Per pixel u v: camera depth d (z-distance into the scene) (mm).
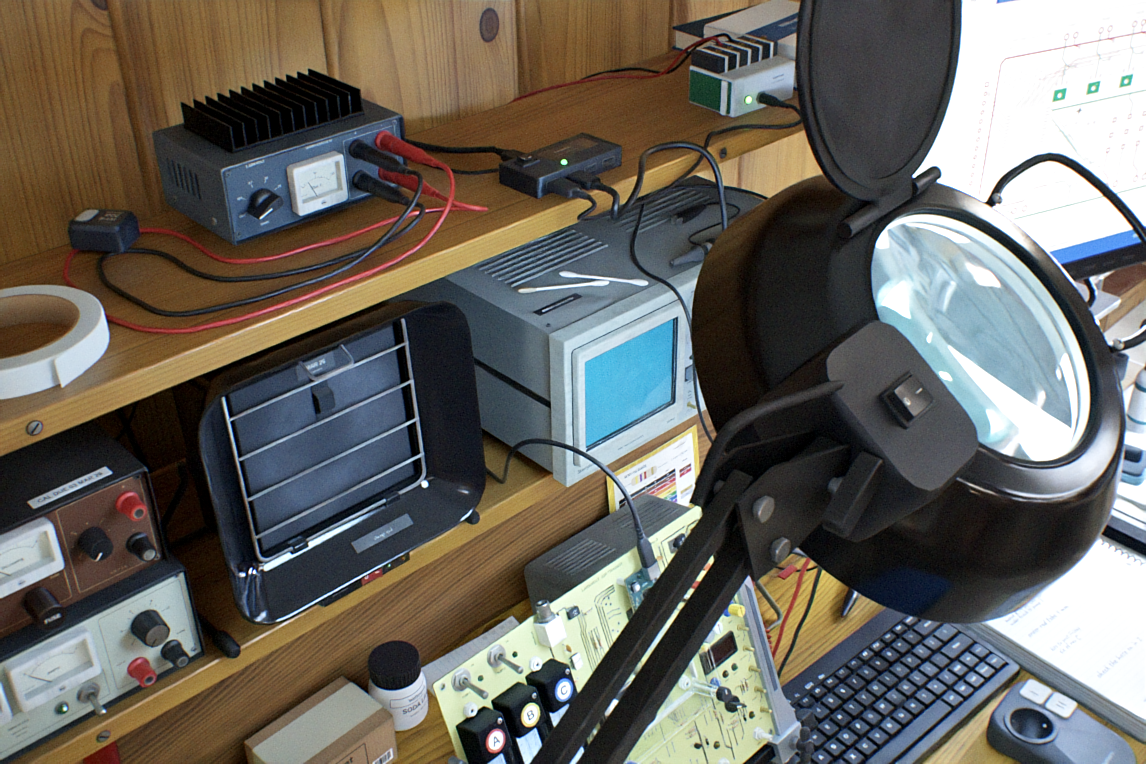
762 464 480
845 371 503
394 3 1226
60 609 758
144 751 1114
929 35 579
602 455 1035
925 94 586
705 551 441
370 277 847
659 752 953
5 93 1007
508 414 1050
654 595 436
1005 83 1019
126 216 881
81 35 1031
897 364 519
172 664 847
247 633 902
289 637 919
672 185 1007
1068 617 1340
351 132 909
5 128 1018
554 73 1406
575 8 1391
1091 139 1095
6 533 740
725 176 1691
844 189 548
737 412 554
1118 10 1037
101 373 746
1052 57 1028
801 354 540
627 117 1098
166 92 1101
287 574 888
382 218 927
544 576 1331
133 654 836
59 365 727
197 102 903
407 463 948
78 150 1066
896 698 1254
